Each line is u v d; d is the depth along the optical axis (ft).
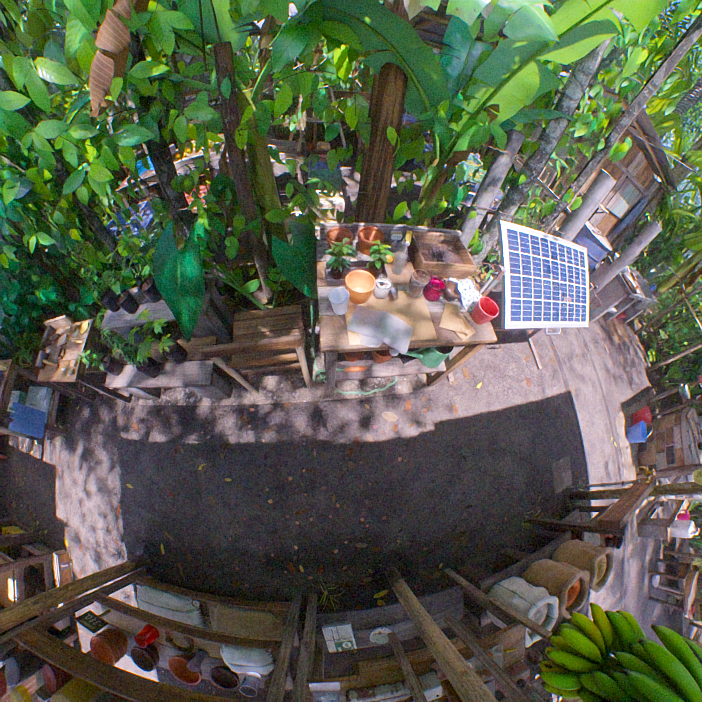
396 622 2.577
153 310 3.682
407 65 1.592
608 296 6.116
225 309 4.979
